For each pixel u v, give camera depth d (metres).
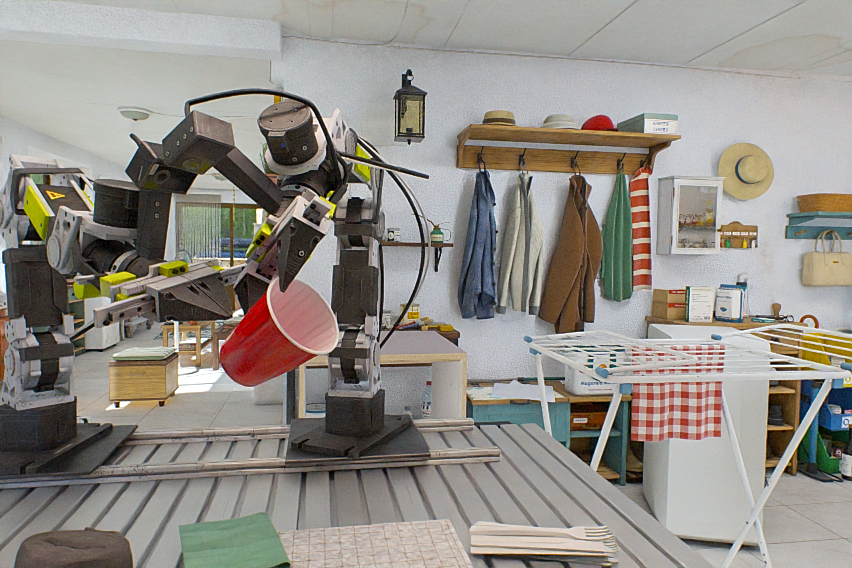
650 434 1.711
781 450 3.354
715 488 2.433
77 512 0.772
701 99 3.471
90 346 6.716
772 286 3.628
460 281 3.183
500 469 0.944
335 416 0.993
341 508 0.793
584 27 2.896
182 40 2.808
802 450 3.491
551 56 3.298
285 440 1.071
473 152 3.224
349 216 0.977
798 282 3.658
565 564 0.673
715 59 3.346
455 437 1.103
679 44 3.113
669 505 2.469
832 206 3.412
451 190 3.244
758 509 1.595
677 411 1.737
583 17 2.774
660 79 3.419
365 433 0.980
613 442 3.168
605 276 3.376
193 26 2.813
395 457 0.927
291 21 2.879
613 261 3.381
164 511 0.777
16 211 0.847
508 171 3.295
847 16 2.735
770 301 3.632
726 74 3.489
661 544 0.710
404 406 3.272
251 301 0.661
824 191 3.651
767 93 3.542
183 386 5.139
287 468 0.914
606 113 3.374
